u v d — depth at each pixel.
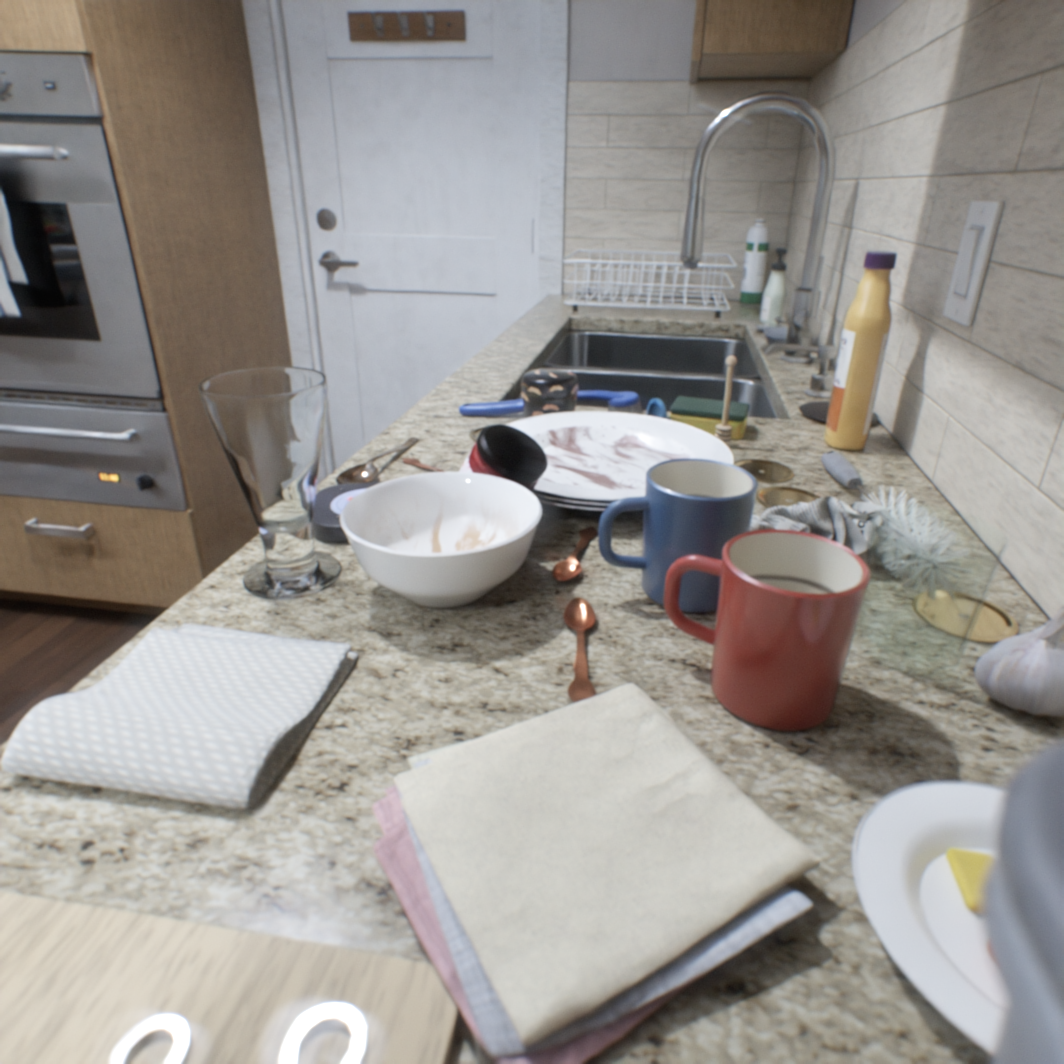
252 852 0.341
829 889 0.328
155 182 1.655
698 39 1.467
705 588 0.525
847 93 1.360
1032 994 0.103
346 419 2.419
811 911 0.318
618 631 0.515
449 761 0.383
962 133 0.786
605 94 1.873
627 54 1.836
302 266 2.203
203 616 0.524
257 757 0.373
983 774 0.394
